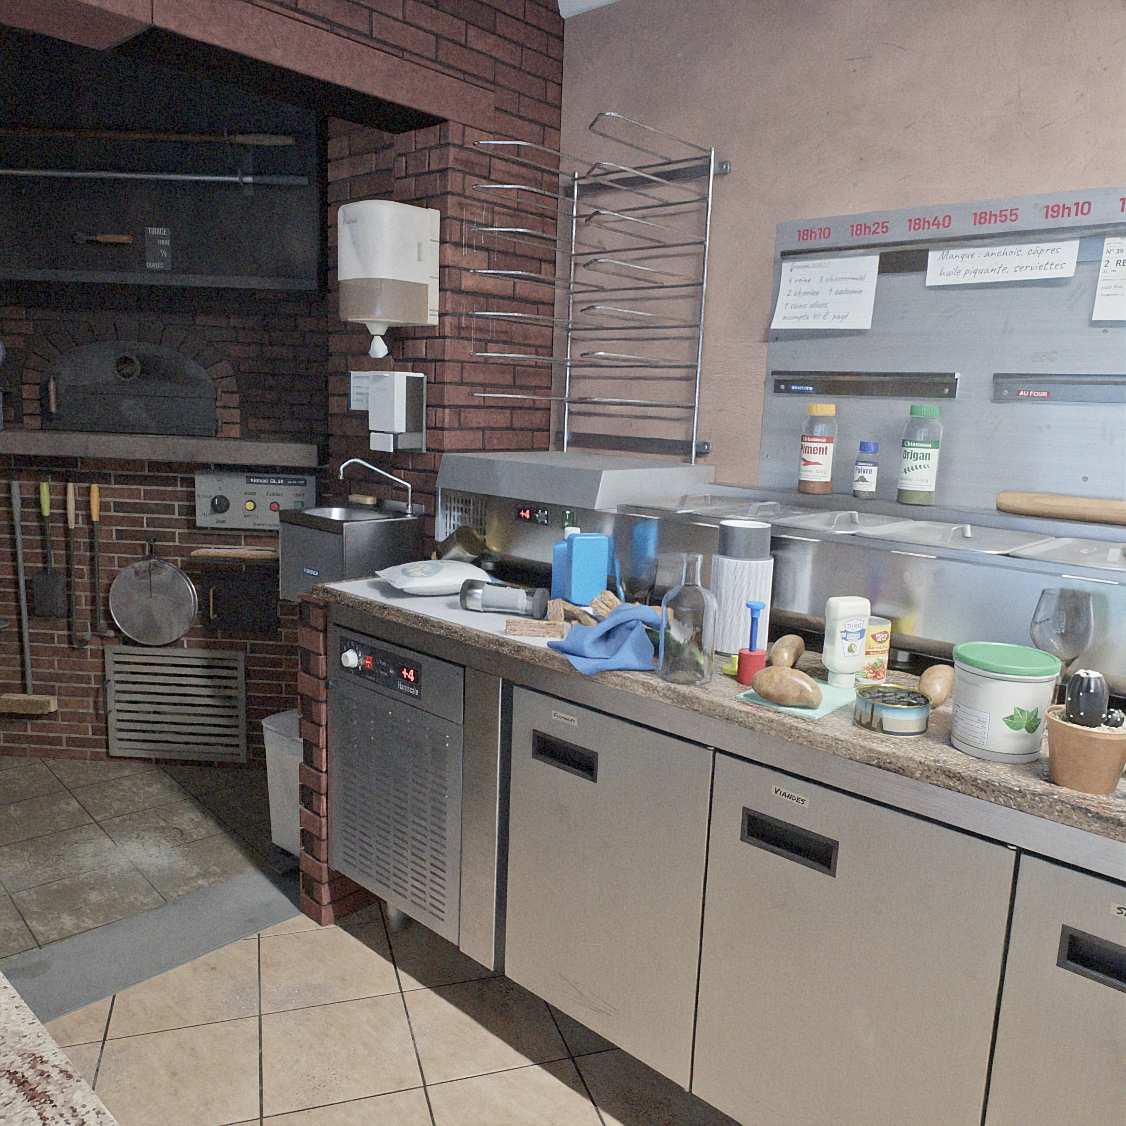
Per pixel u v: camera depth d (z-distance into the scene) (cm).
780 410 223.4
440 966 220.9
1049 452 184.6
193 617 318.1
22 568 316.4
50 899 242.1
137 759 330.9
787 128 214.9
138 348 303.8
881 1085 135.1
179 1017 199.5
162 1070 183.9
